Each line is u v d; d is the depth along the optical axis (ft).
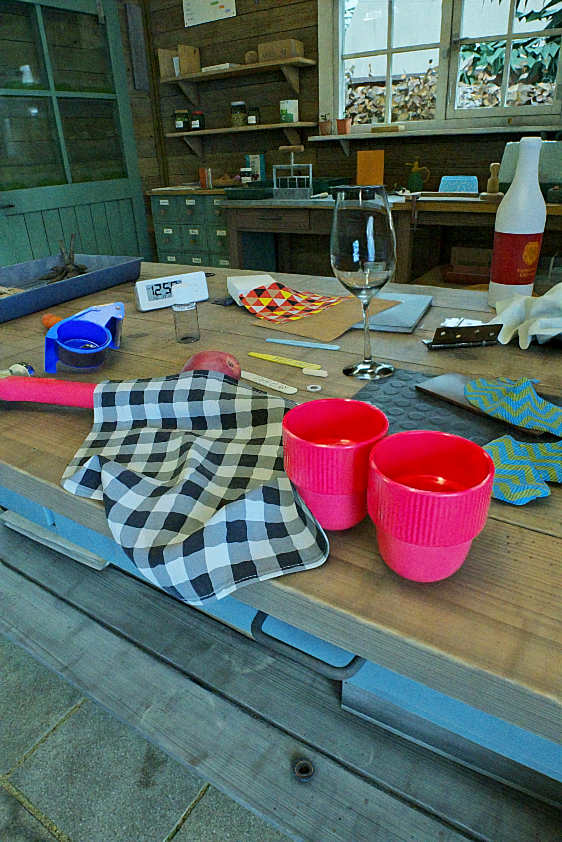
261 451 1.697
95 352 2.419
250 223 8.888
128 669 3.123
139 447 1.795
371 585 1.196
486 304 3.204
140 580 3.841
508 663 0.993
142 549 1.361
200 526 1.317
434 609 1.123
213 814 3.079
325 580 1.217
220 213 9.774
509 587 1.167
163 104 10.945
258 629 1.479
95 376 2.426
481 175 8.329
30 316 3.456
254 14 9.144
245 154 10.425
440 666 1.040
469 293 3.453
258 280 3.459
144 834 2.989
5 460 1.777
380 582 1.203
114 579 3.812
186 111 10.368
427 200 7.102
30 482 1.707
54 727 3.613
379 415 1.320
